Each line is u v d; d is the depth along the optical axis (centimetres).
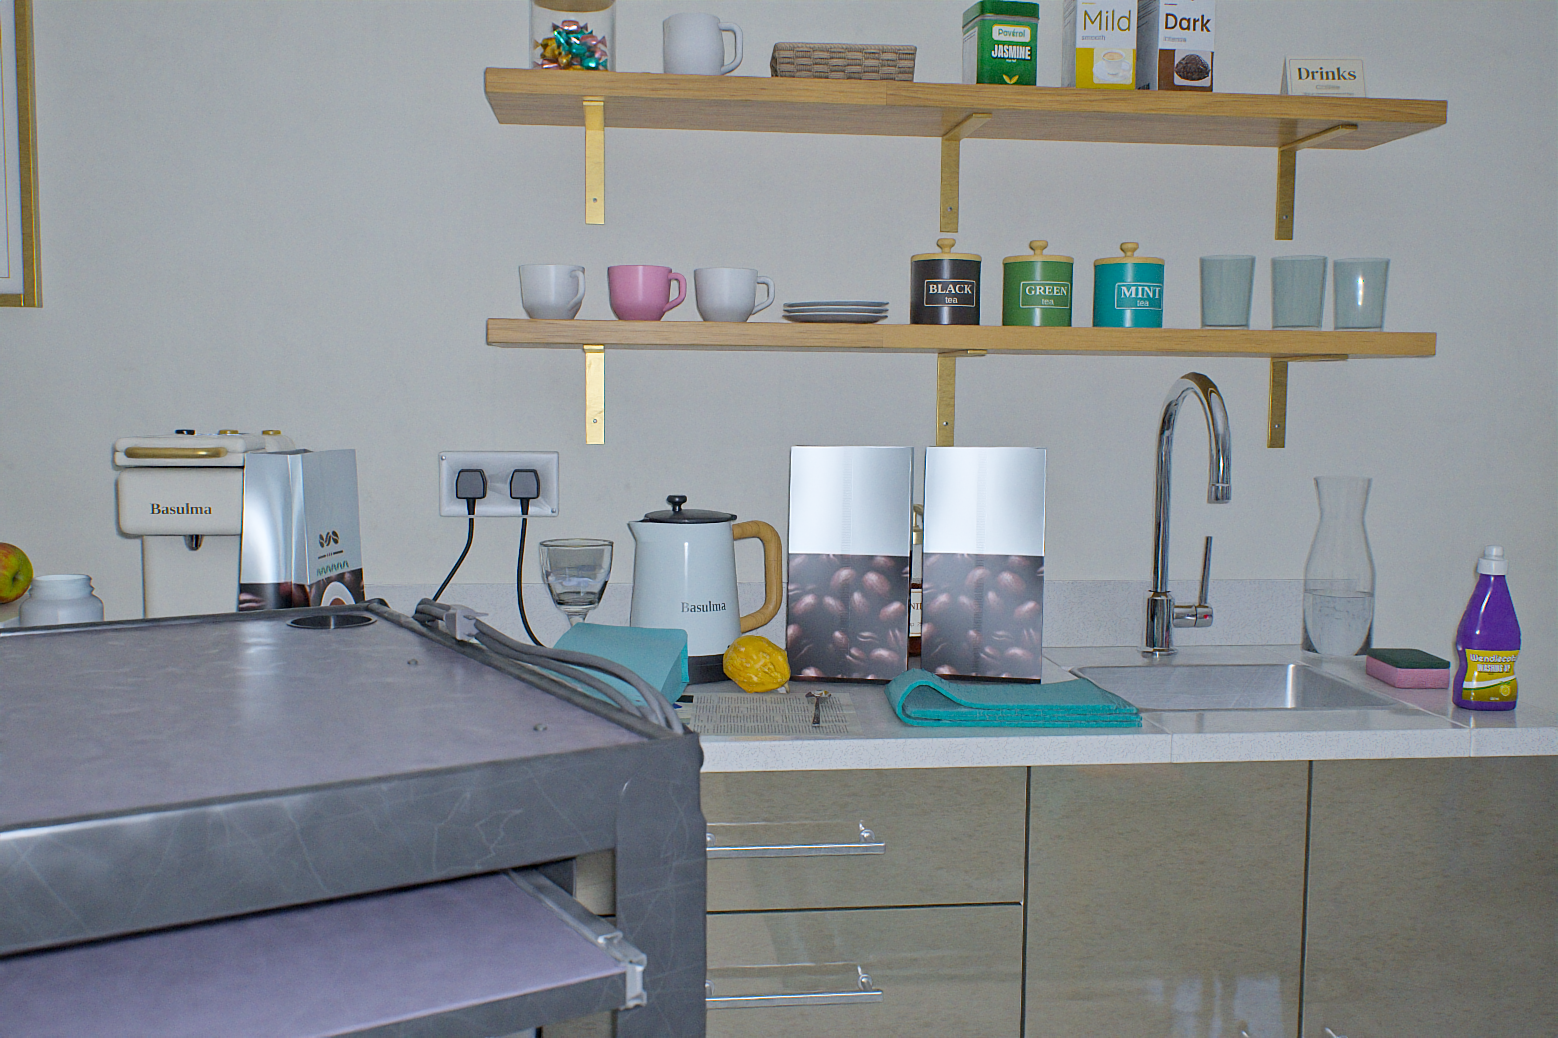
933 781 148.0
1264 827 152.3
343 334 185.4
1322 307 199.8
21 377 181.4
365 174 184.0
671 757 75.2
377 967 69.7
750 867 146.6
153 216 181.6
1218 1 194.5
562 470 190.0
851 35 189.4
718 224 189.6
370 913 76.9
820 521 170.7
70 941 61.3
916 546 196.2
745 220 189.9
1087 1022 151.9
